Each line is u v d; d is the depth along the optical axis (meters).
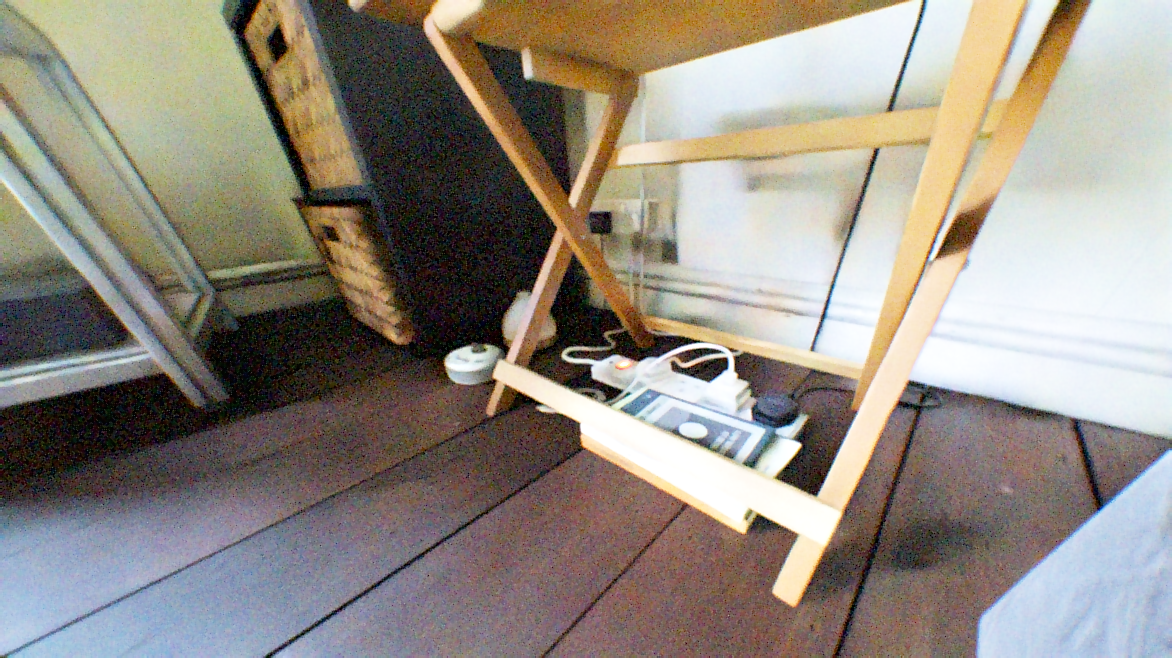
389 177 0.552
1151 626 0.108
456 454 0.456
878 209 0.525
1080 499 0.358
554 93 0.693
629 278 0.828
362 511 0.379
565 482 0.405
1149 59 0.346
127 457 0.476
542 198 0.446
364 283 0.692
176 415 0.566
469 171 0.632
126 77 0.785
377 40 0.488
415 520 0.366
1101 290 0.425
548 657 0.254
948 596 0.281
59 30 0.715
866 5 0.345
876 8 0.352
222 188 0.939
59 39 0.719
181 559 0.335
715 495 0.337
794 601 0.278
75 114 0.638
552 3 0.315
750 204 0.635
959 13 0.406
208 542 0.351
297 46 0.523
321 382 0.648
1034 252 0.446
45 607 0.300
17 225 0.756
